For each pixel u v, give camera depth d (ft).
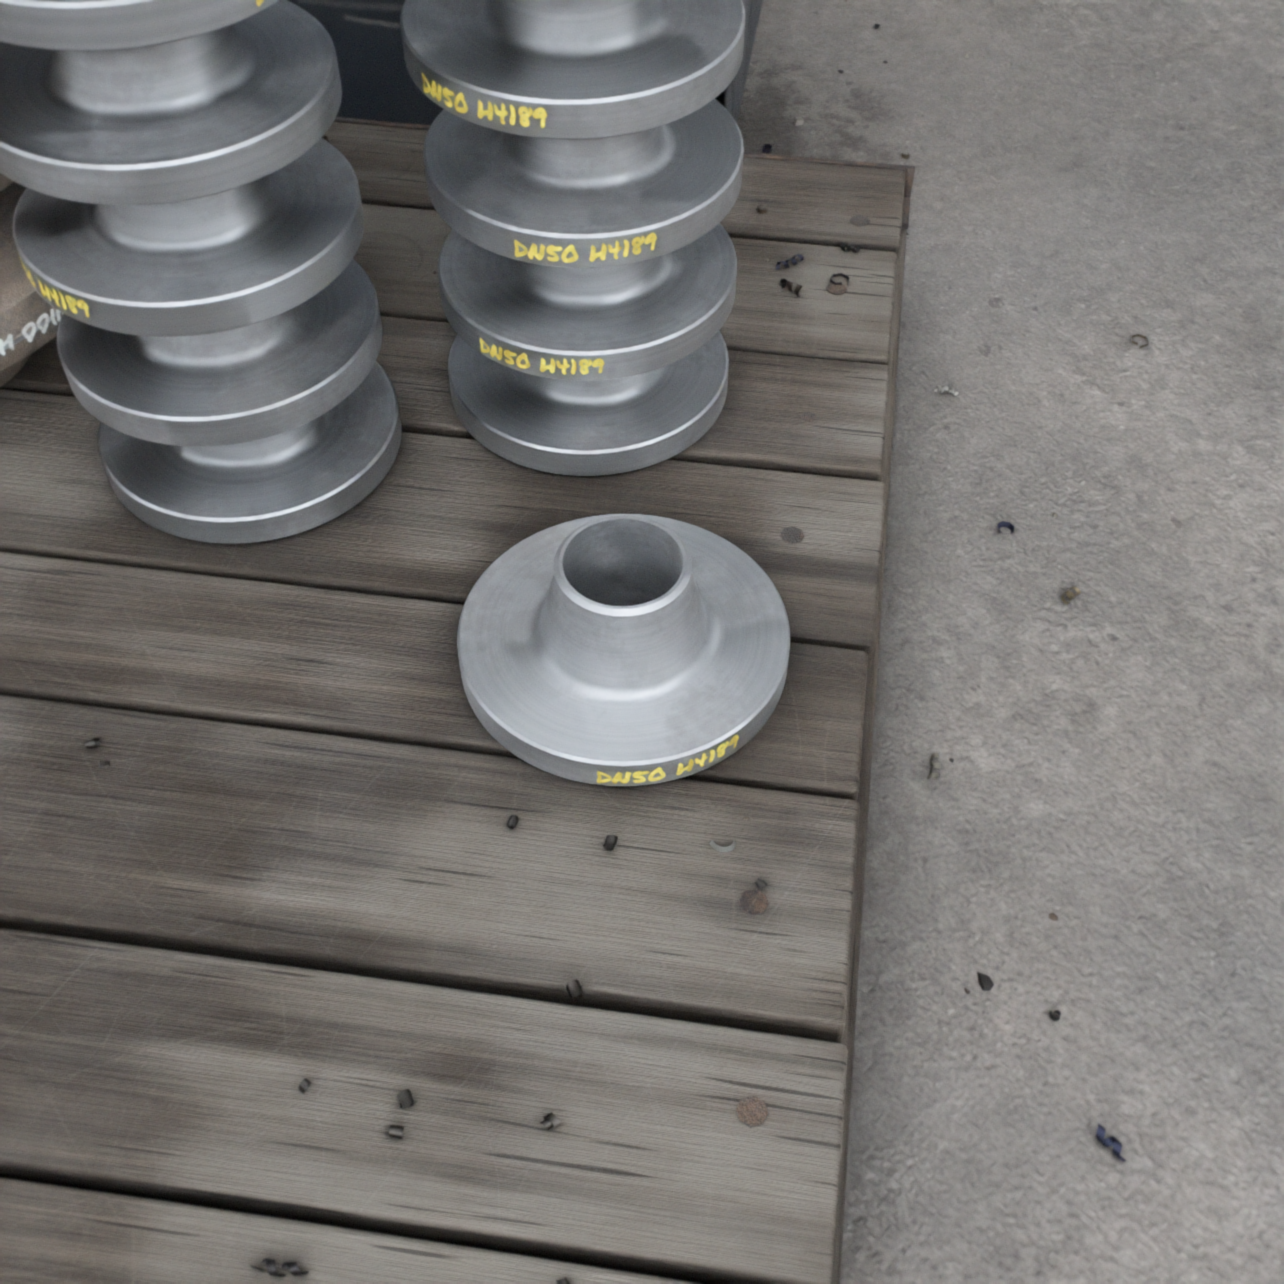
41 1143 1.773
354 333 2.341
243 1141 1.774
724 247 2.494
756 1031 1.867
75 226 2.164
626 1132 1.780
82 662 2.254
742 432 2.598
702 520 2.458
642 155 2.245
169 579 2.366
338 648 2.273
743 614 2.235
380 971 1.944
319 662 2.254
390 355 2.734
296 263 2.110
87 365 2.286
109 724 2.179
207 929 1.958
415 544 2.420
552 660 2.160
